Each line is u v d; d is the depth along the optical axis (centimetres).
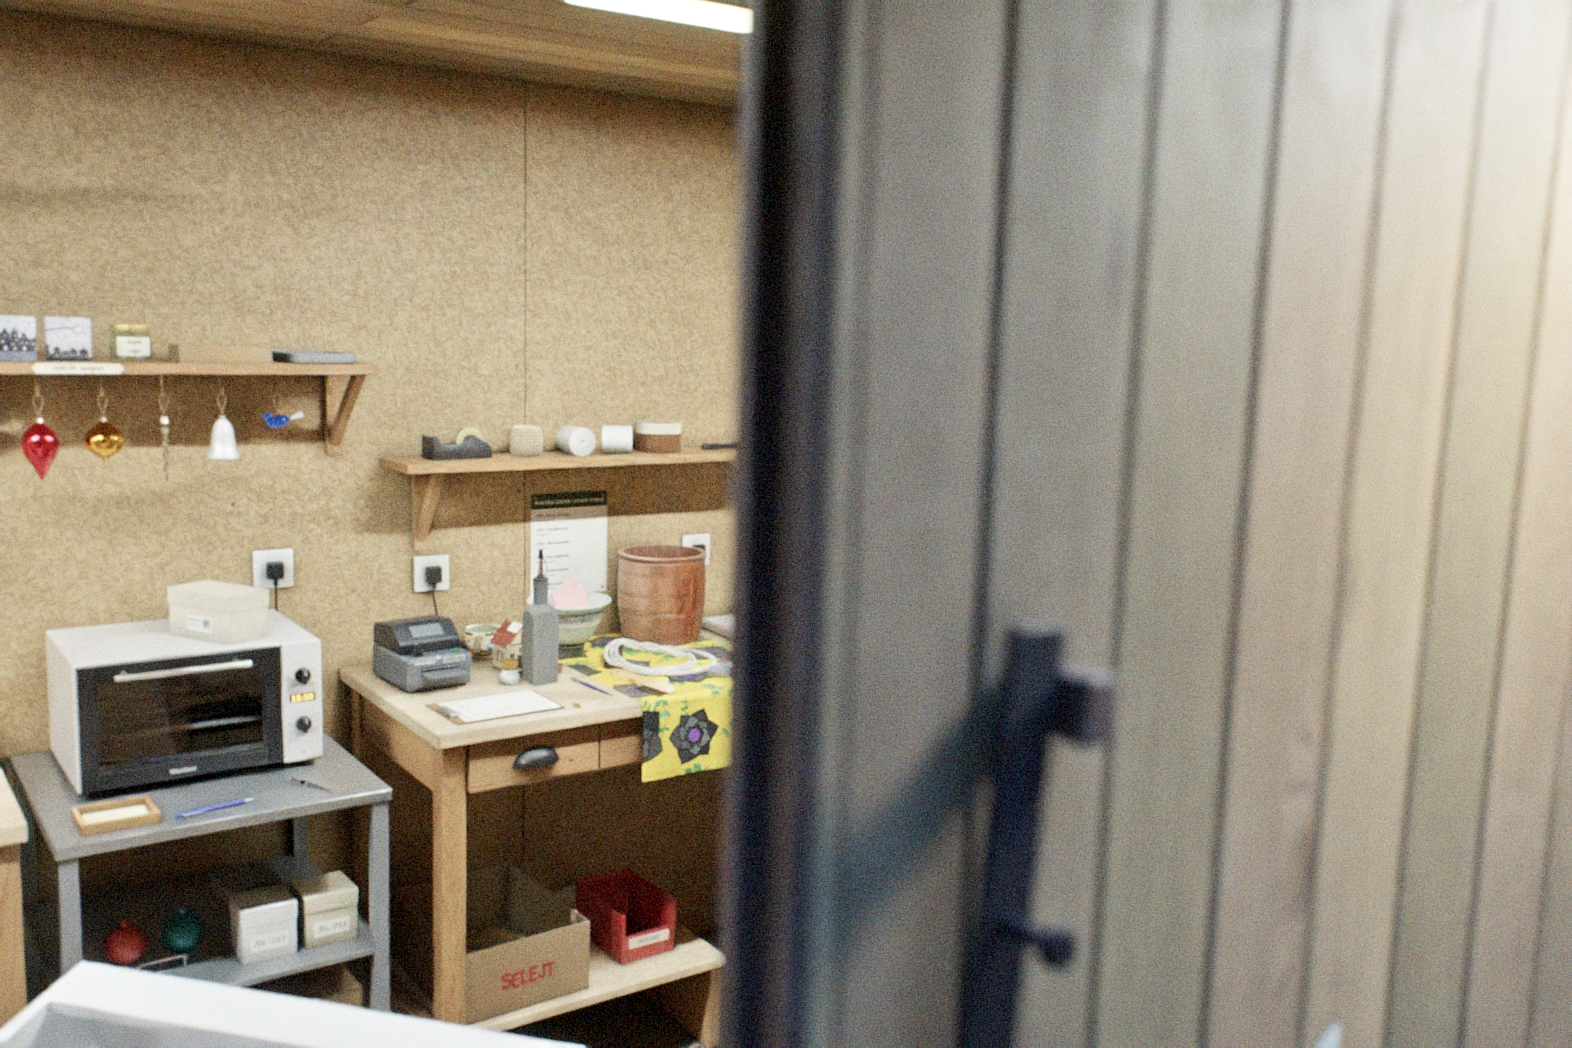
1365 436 100.3
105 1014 173.4
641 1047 332.0
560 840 360.5
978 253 76.5
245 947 265.5
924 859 80.6
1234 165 87.8
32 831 284.5
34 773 273.8
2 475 276.0
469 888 334.7
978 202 76.0
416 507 323.3
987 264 77.0
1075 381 82.2
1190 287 87.0
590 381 347.1
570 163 336.0
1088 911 89.6
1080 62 78.8
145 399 288.9
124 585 291.6
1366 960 110.2
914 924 80.9
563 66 305.8
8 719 282.7
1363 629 103.6
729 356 369.8
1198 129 85.4
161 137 284.0
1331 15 91.1
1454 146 101.5
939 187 74.3
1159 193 84.2
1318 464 97.3
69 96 273.7
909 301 74.2
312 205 302.7
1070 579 84.3
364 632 322.6
